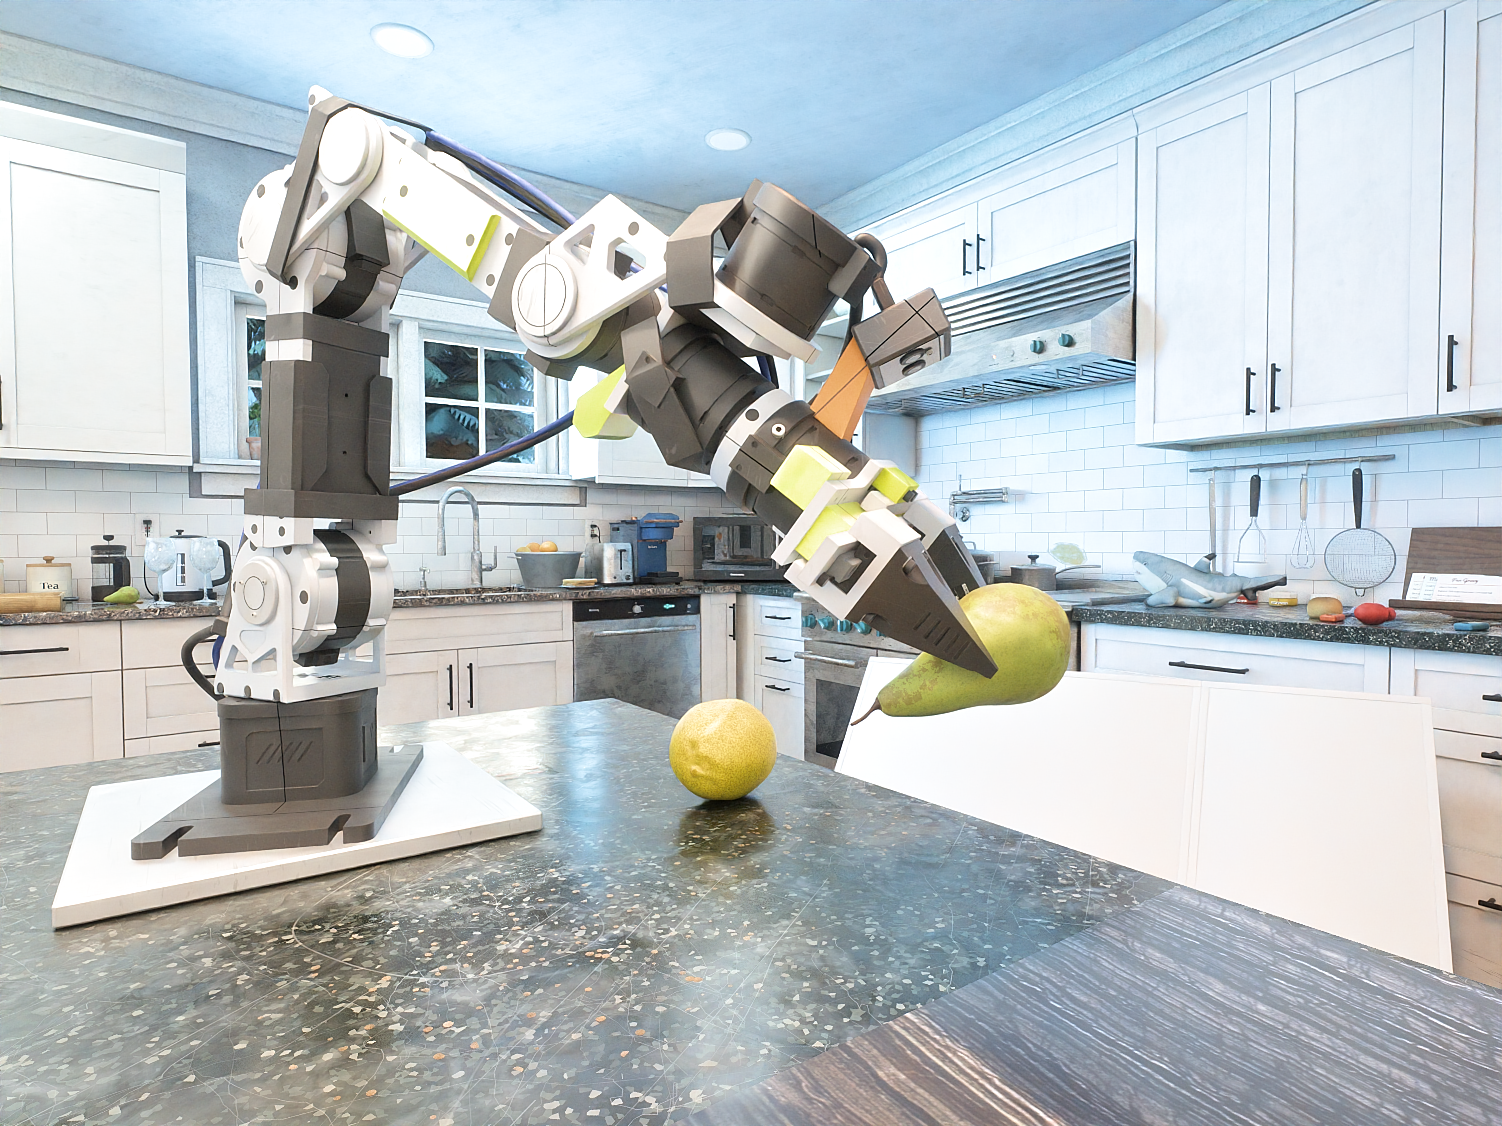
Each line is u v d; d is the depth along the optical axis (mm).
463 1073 305
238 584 550
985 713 1947
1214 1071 302
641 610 3542
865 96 3110
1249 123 2326
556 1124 278
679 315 412
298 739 550
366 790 574
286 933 415
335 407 553
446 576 3643
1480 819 1738
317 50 2807
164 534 3054
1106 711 1826
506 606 3201
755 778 610
